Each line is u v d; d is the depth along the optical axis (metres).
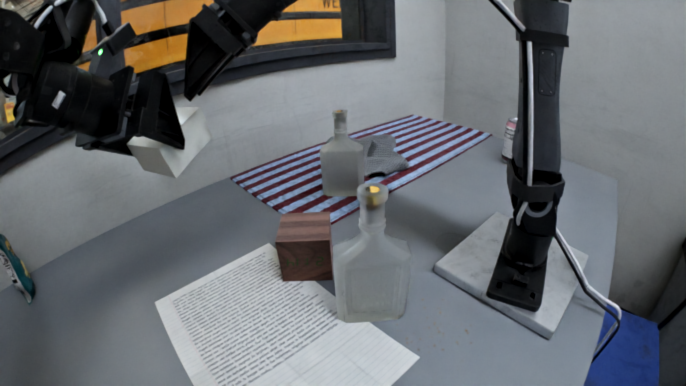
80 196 0.469
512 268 0.368
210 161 0.691
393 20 0.919
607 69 0.726
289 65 0.733
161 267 0.430
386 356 0.301
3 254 0.259
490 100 1.159
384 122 1.092
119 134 0.228
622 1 0.547
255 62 0.653
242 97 0.690
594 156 0.898
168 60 2.166
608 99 0.771
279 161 0.773
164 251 0.466
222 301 0.372
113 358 0.267
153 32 1.936
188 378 0.266
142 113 0.233
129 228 0.531
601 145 0.860
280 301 0.375
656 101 0.612
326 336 0.328
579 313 0.310
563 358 0.260
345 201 0.583
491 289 0.340
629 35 0.594
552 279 0.352
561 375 0.241
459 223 0.511
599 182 0.630
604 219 0.486
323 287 0.398
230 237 0.501
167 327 0.325
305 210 0.561
